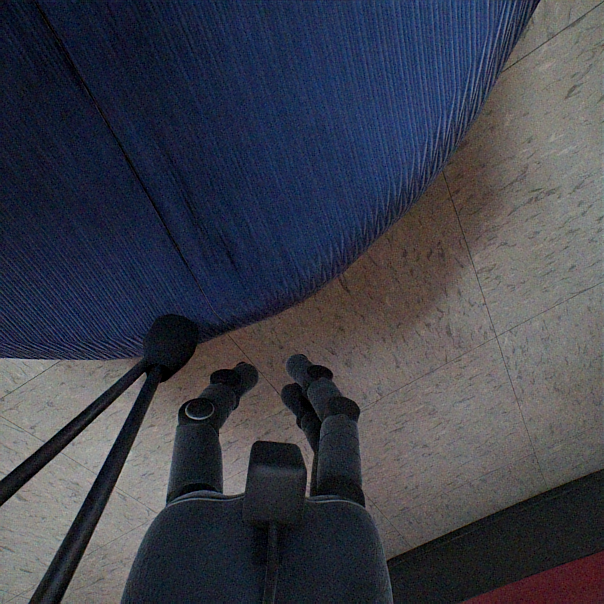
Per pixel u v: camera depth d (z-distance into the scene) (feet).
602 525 1.932
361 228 0.587
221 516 0.440
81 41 0.414
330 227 0.563
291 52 0.444
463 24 0.455
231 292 0.595
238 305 0.617
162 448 1.553
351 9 0.432
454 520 2.190
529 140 1.111
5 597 1.908
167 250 0.545
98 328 0.594
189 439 0.611
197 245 0.548
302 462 0.323
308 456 1.709
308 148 0.501
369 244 0.650
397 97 0.484
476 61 0.481
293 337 1.357
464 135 0.586
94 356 0.657
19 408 1.347
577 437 1.925
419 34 0.453
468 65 0.478
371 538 0.456
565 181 1.194
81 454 1.506
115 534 1.803
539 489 2.137
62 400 1.356
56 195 0.487
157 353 0.518
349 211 0.554
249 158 0.497
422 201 1.161
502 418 1.768
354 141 0.504
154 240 0.535
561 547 1.944
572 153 1.151
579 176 1.193
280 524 0.299
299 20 0.430
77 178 0.480
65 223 0.506
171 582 0.382
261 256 0.571
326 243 0.575
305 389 0.823
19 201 0.485
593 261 1.371
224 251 0.559
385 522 2.098
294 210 0.542
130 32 0.415
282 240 0.563
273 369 1.420
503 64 0.525
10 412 1.351
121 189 0.494
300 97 0.469
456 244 1.255
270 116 0.475
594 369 1.675
